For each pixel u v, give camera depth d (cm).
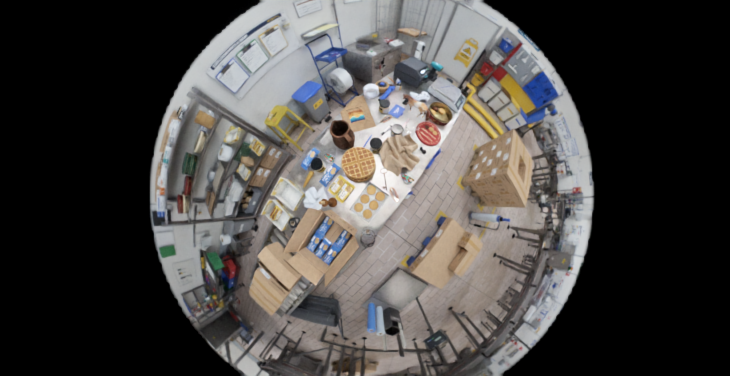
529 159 78.0
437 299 150.1
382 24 85.3
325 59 82.9
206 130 36.8
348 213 72.9
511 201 92.5
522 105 101.7
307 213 52.2
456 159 161.8
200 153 35.6
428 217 157.8
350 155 62.3
